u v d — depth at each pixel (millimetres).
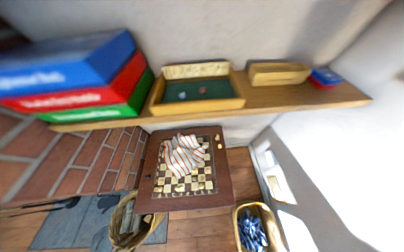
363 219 338
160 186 562
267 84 344
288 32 301
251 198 1073
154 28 269
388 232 283
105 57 185
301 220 609
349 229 378
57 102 205
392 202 275
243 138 1167
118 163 509
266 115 754
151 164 638
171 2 229
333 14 266
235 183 1164
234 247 862
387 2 246
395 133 265
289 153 687
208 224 962
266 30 294
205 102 252
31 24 228
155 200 528
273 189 897
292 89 334
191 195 539
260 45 331
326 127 446
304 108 306
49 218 992
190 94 317
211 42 314
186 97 309
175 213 1018
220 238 900
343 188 394
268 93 324
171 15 249
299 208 622
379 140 295
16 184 218
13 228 942
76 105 219
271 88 338
